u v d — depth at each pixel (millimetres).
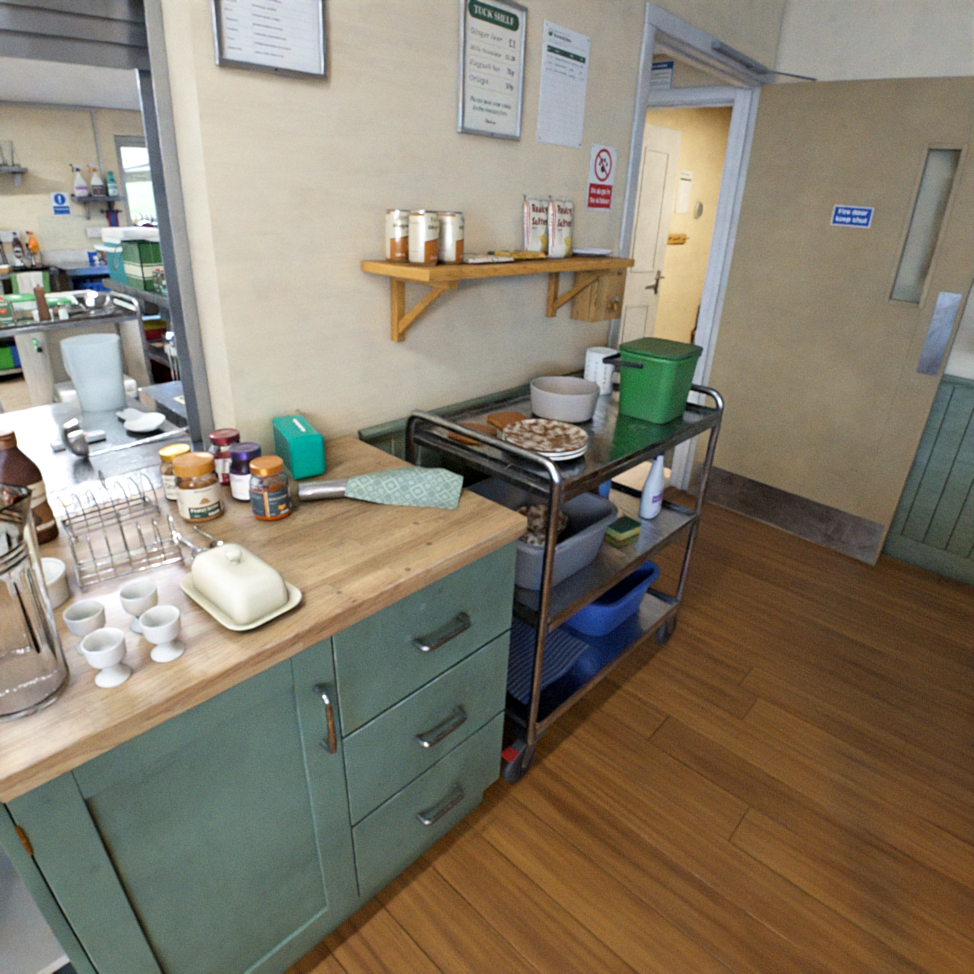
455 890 1376
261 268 1234
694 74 2837
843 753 1769
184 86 1059
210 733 814
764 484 3039
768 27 2439
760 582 2612
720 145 4677
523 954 1251
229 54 1044
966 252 2179
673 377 1645
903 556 2804
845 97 2320
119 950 800
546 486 1311
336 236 1334
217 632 826
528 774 1682
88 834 712
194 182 1132
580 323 2125
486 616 1216
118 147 5393
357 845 1147
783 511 3003
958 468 2553
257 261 1223
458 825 1530
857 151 2347
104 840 740
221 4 1005
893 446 2556
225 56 1041
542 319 1963
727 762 1735
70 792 678
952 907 1337
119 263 3955
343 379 1475
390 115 1328
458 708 1239
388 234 1348
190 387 1404
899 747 1790
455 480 1252
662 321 4885
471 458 1442
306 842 1043
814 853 1474
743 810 1590
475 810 1572
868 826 1543
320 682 930
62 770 643
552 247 1659
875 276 2431
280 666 859
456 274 1313
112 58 1066
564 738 1804
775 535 3003
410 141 1389
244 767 880
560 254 1673
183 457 1087
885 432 2565
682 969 1229
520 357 1944
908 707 1946
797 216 2586
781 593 2540
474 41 1413
